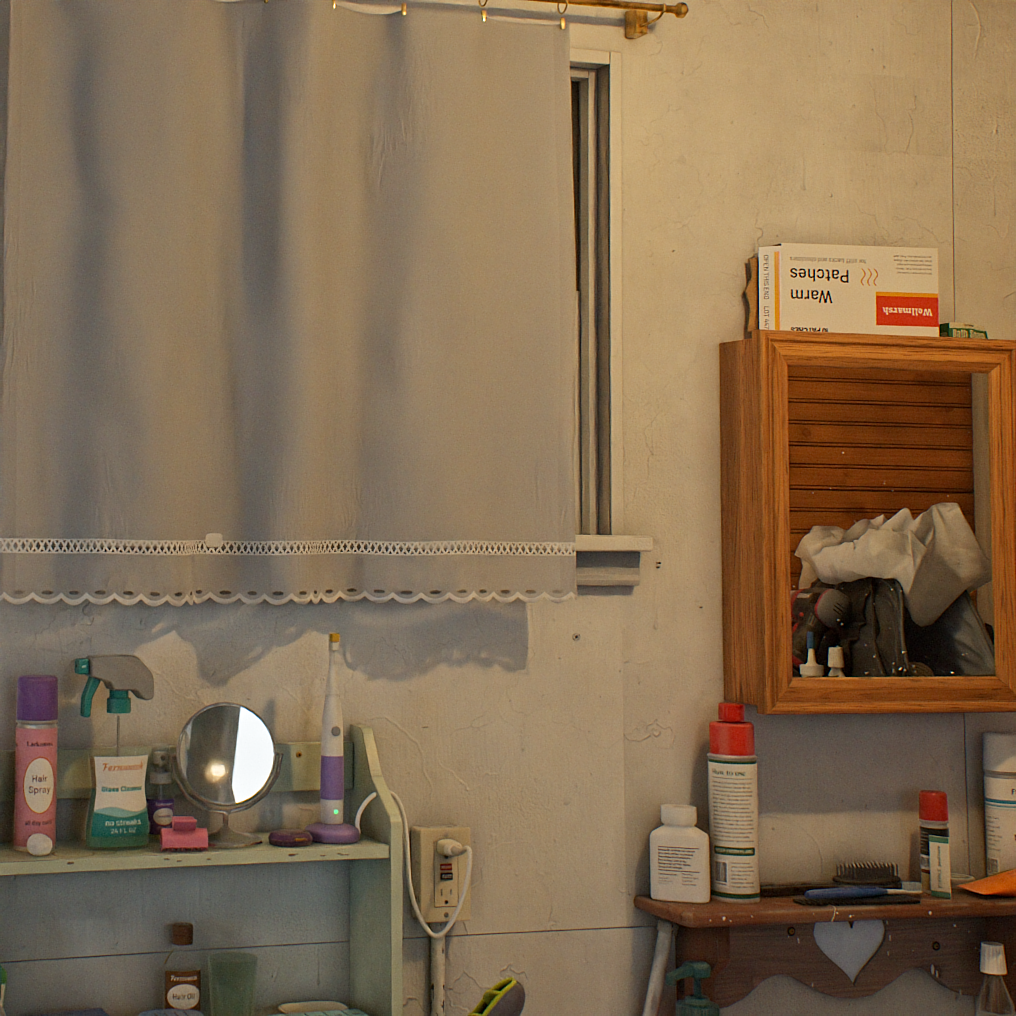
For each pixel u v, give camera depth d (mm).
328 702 2480
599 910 2666
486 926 2615
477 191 2584
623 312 2737
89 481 2397
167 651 2508
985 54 2944
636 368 2738
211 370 2503
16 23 2427
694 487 2753
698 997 2586
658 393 2745
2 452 2388
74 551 2396
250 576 2481
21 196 2417
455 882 2564
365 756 2522
